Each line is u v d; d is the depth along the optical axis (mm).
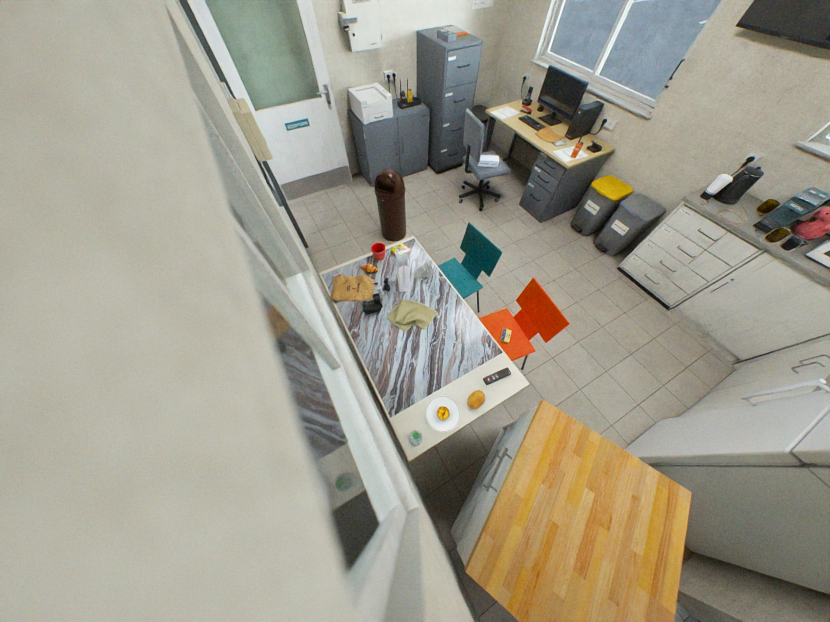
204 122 813
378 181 2585
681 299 2477
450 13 2941
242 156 960
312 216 3303
